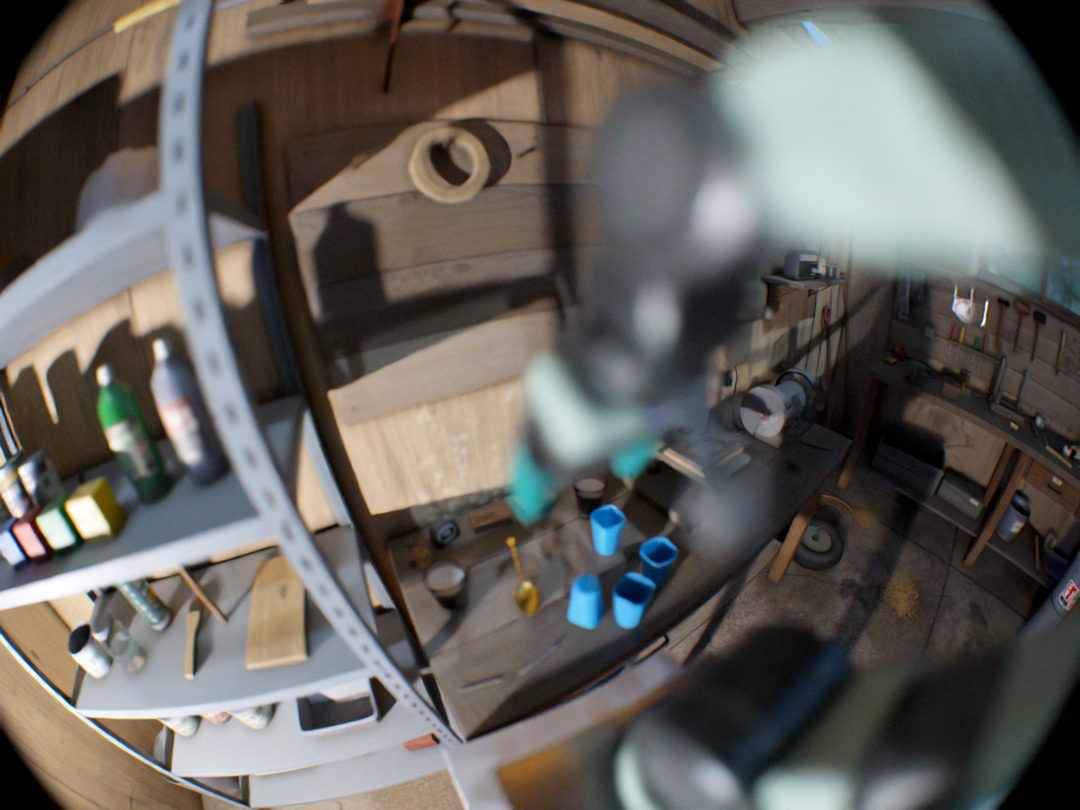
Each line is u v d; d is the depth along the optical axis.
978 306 1.025
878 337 1.793
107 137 0.243
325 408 0.707
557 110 0.690
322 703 0.668
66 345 0.338
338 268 0.608
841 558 1.404
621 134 0.098
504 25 0.542
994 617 0.610
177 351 0.505
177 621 0.484
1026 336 0.718
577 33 0.577
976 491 1.095
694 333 0.130
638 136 0.092
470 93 0.593
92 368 0.394
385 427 0.789
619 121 0.096
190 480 0.392
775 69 0.051
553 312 0.868
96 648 0.289
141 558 0.255
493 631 0.653
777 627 0.173
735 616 1.304
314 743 0.562
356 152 0.536
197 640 0.459
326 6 0.334
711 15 0.721
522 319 0.836
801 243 0.103
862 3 0.315
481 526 0.898
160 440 0.517
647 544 0.700
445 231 0.680
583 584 0.628
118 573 0.237
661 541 0.707
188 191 0.191
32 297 0.113
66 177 0.209
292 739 0.557
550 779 0.225
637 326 0.132
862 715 0.079
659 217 0.099
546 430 0.196
